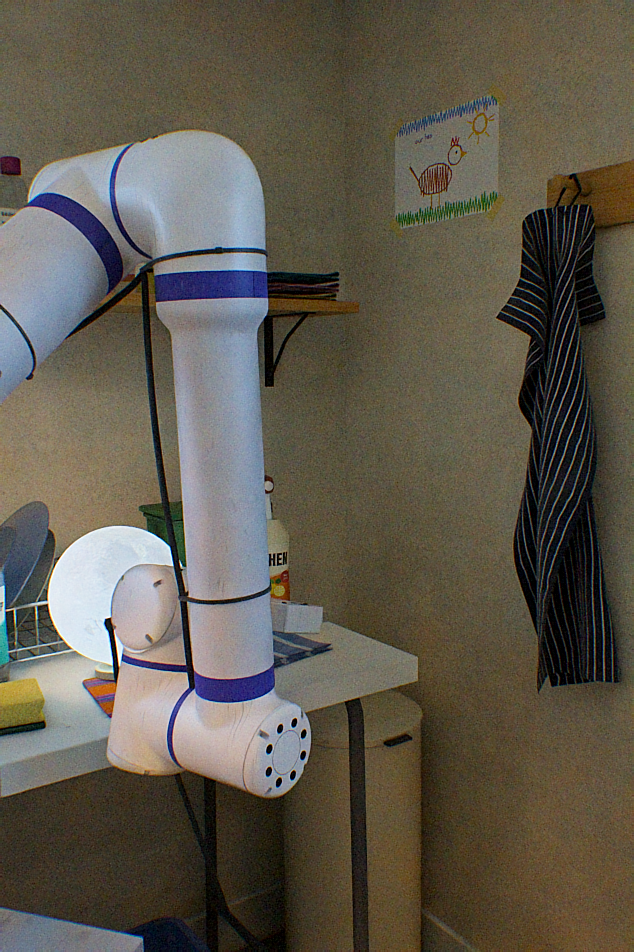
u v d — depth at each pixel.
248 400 0.880
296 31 1.913
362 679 1.315
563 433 1.414
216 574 0.893
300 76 1.929
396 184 1.872
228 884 2.018
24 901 1.744
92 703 1.198
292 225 1.953
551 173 1.539
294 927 1.814
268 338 1.941
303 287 1.796
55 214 0.858
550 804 1.656
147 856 1.891
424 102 1.784
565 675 1.585
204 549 0.892
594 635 1.466
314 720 1.751
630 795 1.506
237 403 0.872
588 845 1.589
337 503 2.095
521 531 1.533
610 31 1.421
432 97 1.764
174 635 1.000
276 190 1.921
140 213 0.854
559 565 1.433
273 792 0.913
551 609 1.555
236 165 0.833
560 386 1.413
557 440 1.419
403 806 1.754
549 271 1.451
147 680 0.997
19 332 0.809
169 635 0.994
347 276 2.037
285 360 1.975
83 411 1.720
